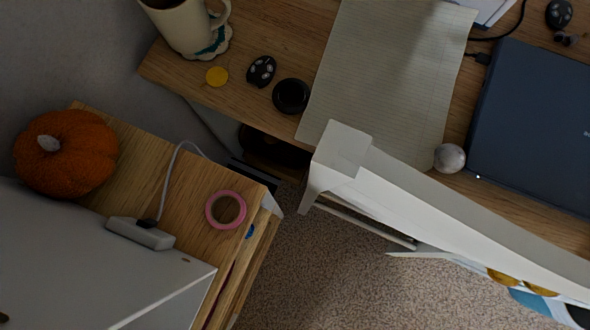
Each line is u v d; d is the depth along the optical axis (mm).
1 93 311
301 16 475
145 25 462
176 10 359
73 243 216
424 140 430
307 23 472
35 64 332
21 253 167
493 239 197
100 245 237
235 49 459
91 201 343
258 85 436
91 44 387
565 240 402
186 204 345
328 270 1091
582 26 481
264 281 1080
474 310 1069
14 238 182
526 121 413
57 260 178
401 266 1099
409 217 263
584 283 192
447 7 454
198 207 344
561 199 389
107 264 205
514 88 424
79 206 336
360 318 1056
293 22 472
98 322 134
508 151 402
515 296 1046
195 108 632
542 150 404
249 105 438
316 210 1138
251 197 348
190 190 348
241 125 966
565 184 394
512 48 439
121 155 356
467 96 448
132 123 530
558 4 474
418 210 228
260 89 444
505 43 441
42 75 344
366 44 463
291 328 1042
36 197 295
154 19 374
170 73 448
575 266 194
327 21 474
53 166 295
